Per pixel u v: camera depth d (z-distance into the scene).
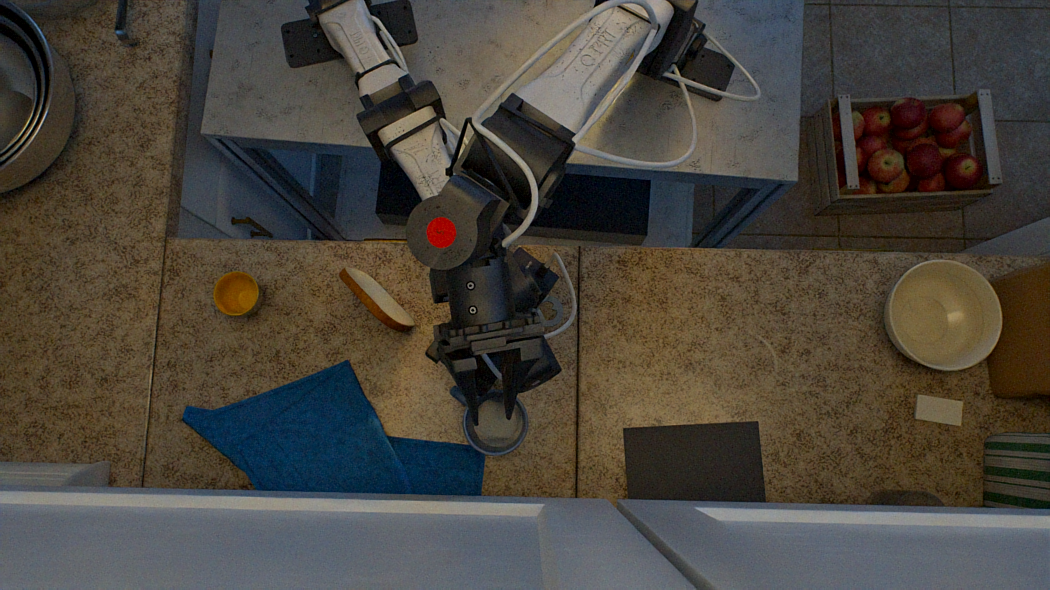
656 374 1.089
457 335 0.647
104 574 0.327
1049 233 1.446
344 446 1.066
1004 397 1.065
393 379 1.091
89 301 1.111
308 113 1.160
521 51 1.173
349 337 1.100
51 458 1.077
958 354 1.063
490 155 0.637
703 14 1.180
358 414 1.072
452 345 0.640
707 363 1.091
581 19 0.576
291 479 1.057
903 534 0.508
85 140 1.148
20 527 0.452
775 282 1.108
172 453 1.077
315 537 0.440
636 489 1.061
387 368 1.093
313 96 1.164
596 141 1.150
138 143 1.146
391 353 1.096
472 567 0.361
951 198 1.933
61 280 1.116
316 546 0.409
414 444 1.072
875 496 1.062
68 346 1.101
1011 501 0.982
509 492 1.066
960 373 1.086
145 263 1.119
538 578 0.339
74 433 1.082
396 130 0.827
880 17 2.145
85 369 1.096
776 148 1.147
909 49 2.130
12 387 1.093
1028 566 0.398
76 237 1.125
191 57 1.198
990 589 0.338
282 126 1.157
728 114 1.155
